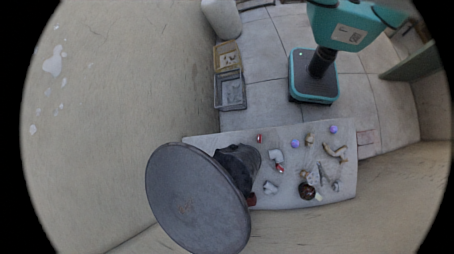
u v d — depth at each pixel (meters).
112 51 0.231
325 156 0.407
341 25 0.245
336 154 0.364
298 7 1.013
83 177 0.142
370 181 0.375
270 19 1.145
